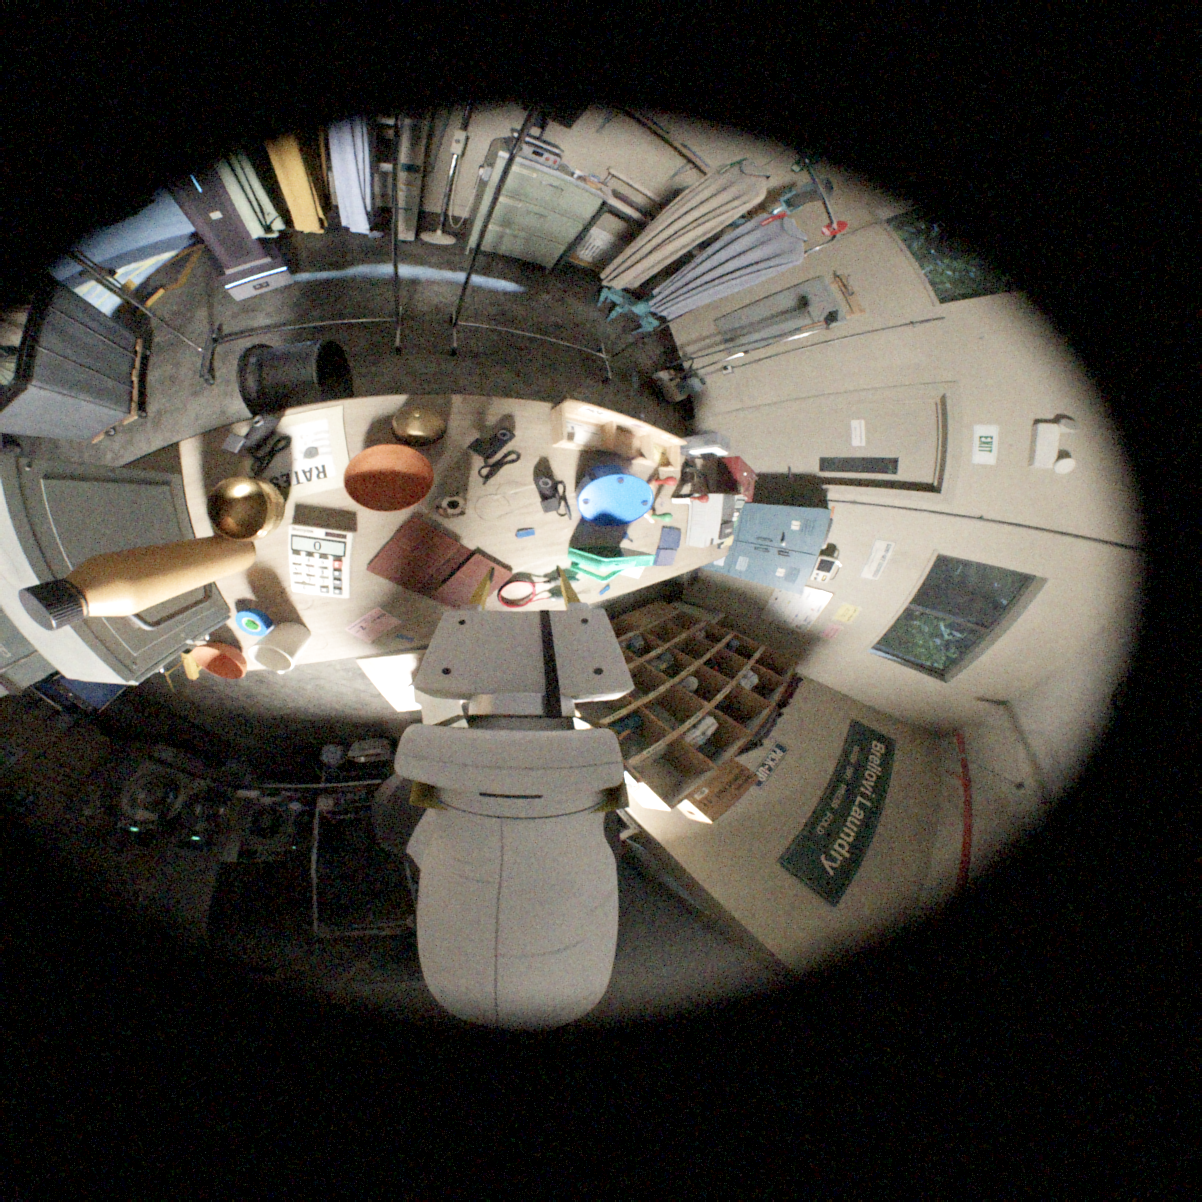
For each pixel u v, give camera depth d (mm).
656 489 477
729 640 1396
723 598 1814
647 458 397
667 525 546
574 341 840
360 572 299
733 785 319
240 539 158
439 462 283
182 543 93
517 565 407
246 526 181
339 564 259
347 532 250
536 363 876
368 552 294
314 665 1089
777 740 561
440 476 293
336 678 1193
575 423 325
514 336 720
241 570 192
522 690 107
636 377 1143
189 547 99
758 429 1017
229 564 157
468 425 272
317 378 316
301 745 1210
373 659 450
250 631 219
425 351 631
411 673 511
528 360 850
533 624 159
